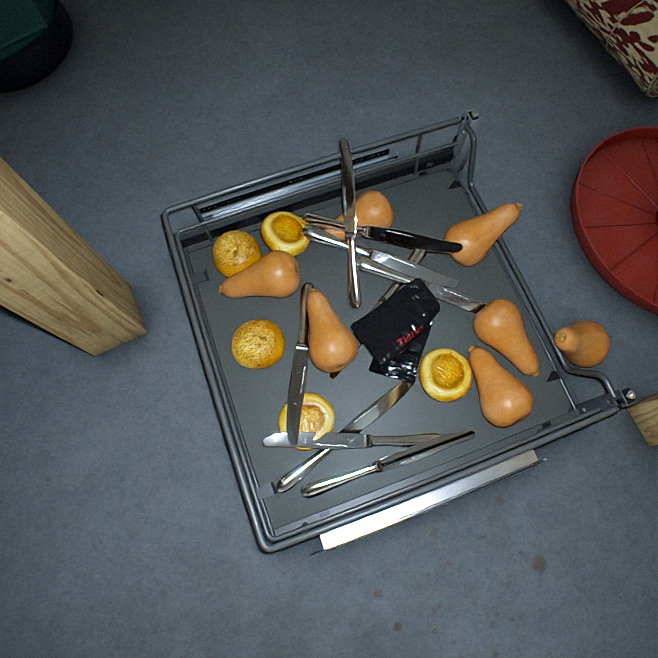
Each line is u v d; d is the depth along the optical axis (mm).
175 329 729
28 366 713
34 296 518
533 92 864
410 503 626
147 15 933
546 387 682
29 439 680
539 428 664
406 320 685
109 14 937
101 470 667
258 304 722
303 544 637
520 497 653
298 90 866
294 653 597
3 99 873
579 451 671
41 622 606
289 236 715
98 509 651
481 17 923
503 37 906
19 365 714
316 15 925
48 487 660
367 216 698
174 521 647
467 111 690
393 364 683
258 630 605
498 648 596
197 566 629
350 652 597
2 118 859
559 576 621
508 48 897
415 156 739
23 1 695
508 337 649
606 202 785
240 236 720
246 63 887
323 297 678
